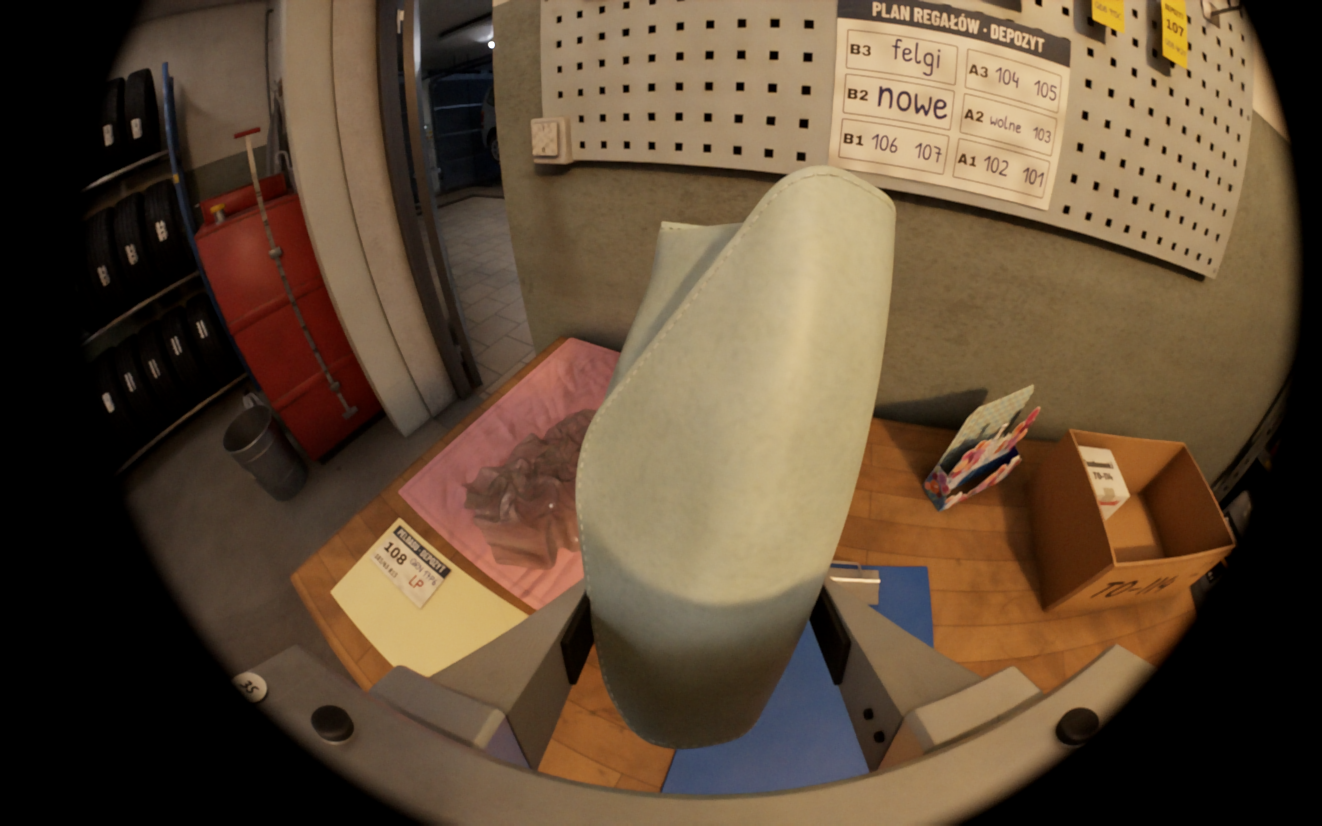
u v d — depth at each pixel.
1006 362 0.386
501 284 2.742
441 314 1.413
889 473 0.389
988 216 0.338
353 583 0.193
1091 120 0.223
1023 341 0.366
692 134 0.422
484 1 2.661
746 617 0.057
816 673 0.182
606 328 0.641
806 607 0.062
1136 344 0.275
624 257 0.562
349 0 0.690
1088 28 0.182
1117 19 0.145
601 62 0.445
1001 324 0.374
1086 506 0.184
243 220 0.644
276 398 0.788
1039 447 0.366
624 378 0.091
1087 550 0.151
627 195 0.515
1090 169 0.243
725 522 0.062
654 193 0.498
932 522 0.311
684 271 0.105
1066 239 0.298
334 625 0.139
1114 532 0.187
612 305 0.612
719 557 0.060
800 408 0.066
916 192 0.349
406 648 0.157
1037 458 0.350
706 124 0.411
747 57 0.361
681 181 0.476
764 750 0.120
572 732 0.131
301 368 0.911
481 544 0.289
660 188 0.491
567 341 0.657
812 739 0.123
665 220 0.508
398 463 1.143
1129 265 0.258
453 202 5.516
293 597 0.435
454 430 0.435
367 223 1.037
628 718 0.051
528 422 0.469
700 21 0.360
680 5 0.359
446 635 0.186
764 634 0.057
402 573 0.228
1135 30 0.145
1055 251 0.310
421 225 4.315
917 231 0.383
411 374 1.301
